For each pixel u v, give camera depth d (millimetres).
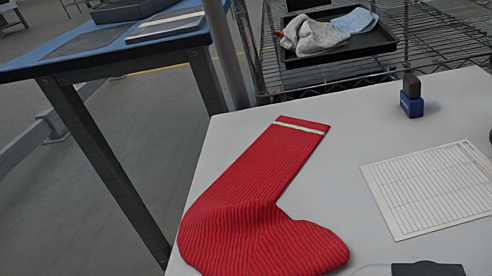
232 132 484
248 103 582
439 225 289
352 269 267
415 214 303
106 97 2485
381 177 353
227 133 484
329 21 1029
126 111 2206
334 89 1162
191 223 329
